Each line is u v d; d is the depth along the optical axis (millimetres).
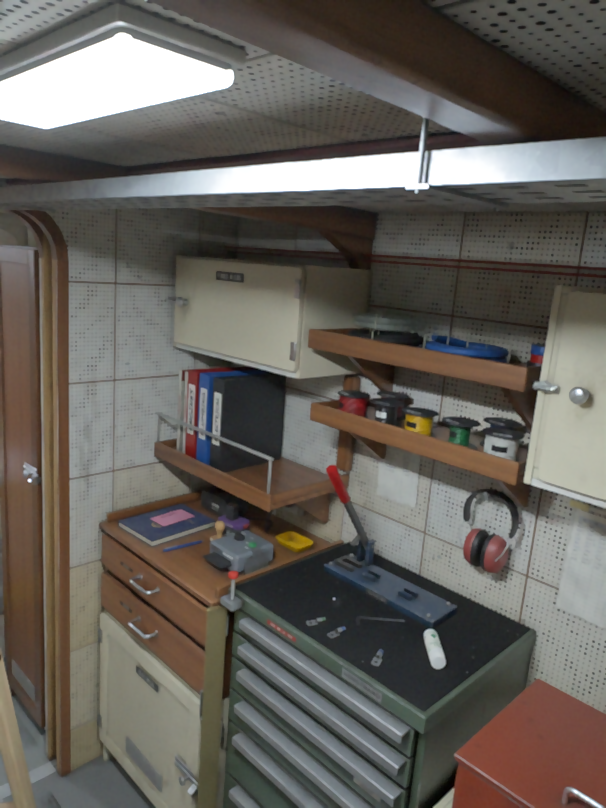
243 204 888
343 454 1904
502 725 1215
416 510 1766
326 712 1370
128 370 2014
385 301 1772
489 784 1089
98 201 1047
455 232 1593
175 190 826
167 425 2165
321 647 1398
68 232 1788
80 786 2121
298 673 1463
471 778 1115
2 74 563
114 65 454
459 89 411
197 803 1783
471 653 1413
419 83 387
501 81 443
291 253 2023
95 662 2158
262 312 1726
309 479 1940
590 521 1416
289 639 1465
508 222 1490
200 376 1949
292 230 2010
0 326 2157
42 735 2329
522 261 1475
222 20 314
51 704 2171
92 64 458
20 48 518
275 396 2037
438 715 1239
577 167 461
